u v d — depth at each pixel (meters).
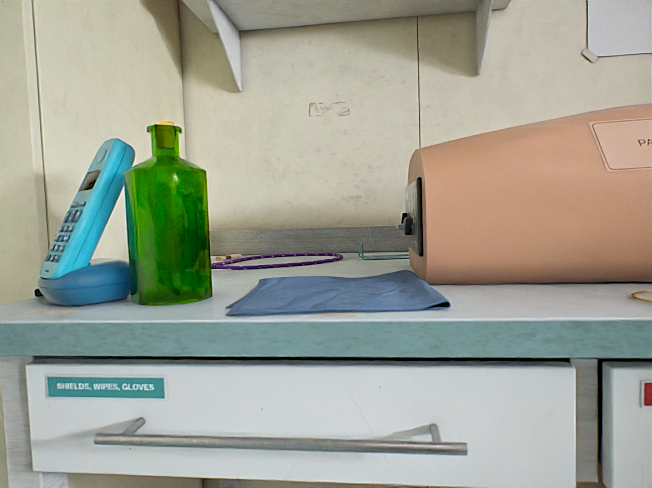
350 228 1.072
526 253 0.510
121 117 0.849
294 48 1.080
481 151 0.530
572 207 0.491
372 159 1.074
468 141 0.557
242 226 1.121
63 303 0.497
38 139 0.646
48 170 0.661
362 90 1.067
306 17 1.026
